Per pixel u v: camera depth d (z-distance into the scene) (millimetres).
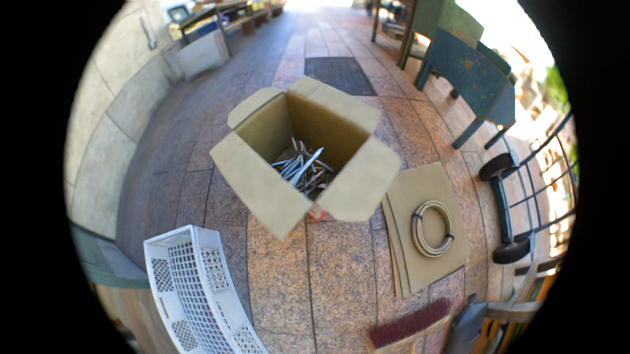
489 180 477
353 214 247
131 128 618
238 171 286
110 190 352
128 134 587
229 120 364
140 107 691
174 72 1085
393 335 242
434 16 371
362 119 333
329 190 267
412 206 473
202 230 379
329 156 540
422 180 515
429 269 365
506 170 368
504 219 363
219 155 309
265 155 520
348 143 404
